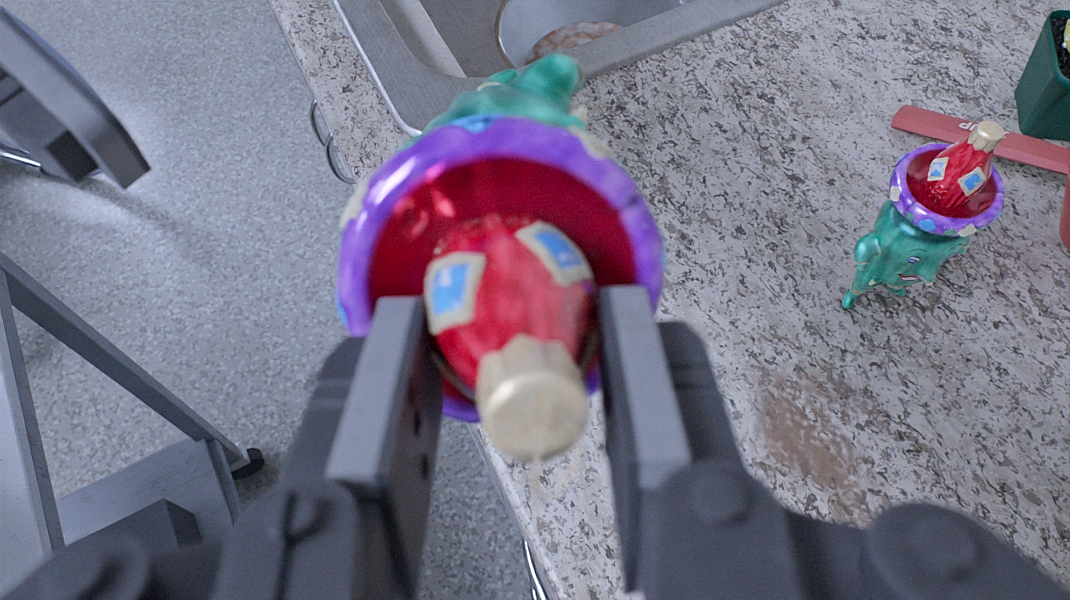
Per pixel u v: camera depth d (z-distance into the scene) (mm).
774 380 465
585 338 100
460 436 1398
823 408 456
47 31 1959
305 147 1745
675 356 99
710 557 67
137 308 1550
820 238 514
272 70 1867
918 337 476
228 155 1740
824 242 513
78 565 68
